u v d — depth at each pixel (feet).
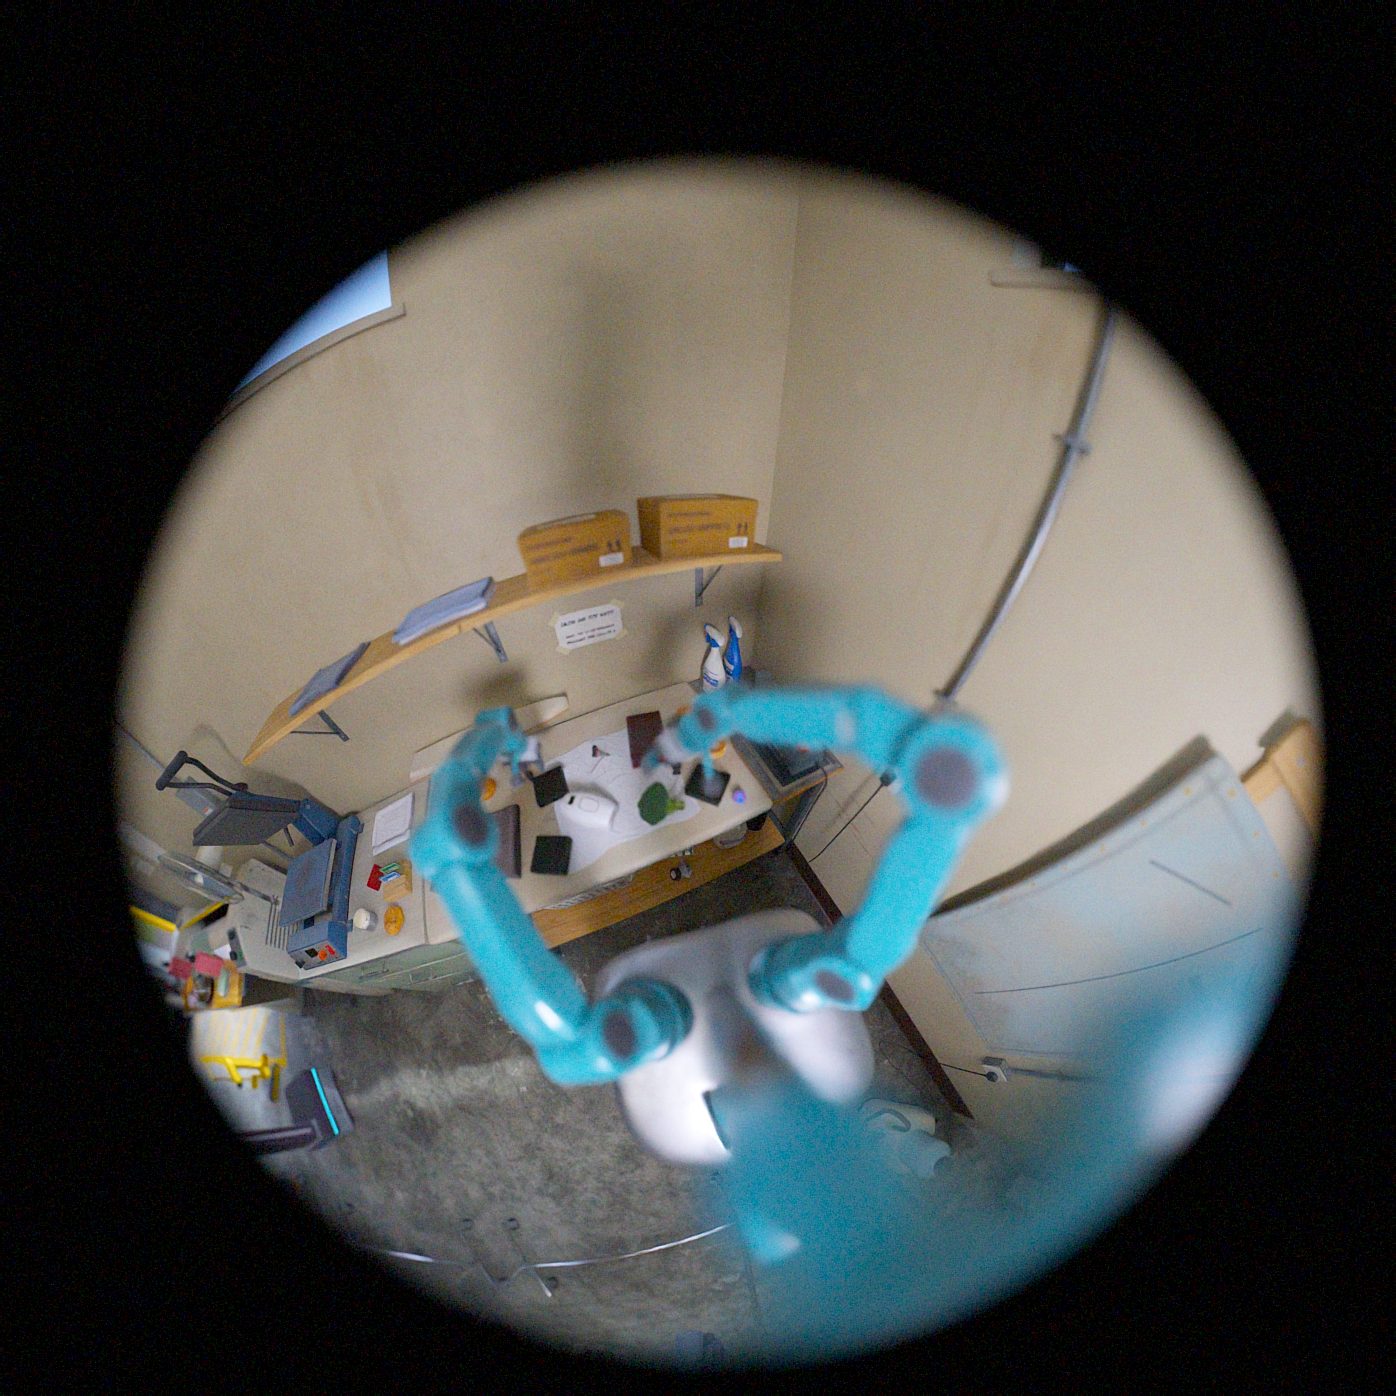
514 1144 1.892
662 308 0.728
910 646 1.962
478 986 3.483
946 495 1.155
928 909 0.780
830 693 0.879
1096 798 0.959
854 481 1.641
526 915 0.985
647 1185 1.831
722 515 1.880
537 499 1.624
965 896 2.083
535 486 1.537
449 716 2.495
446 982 2.885
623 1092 1.093
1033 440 0.535
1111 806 0.869
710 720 1.253
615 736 3.226
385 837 2.158
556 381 0.971
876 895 0.899
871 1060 1.219
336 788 1.966
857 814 2.990
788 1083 0.192
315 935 1.155
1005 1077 1.434
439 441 0.884
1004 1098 1.445
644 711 3.481
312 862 1.464
